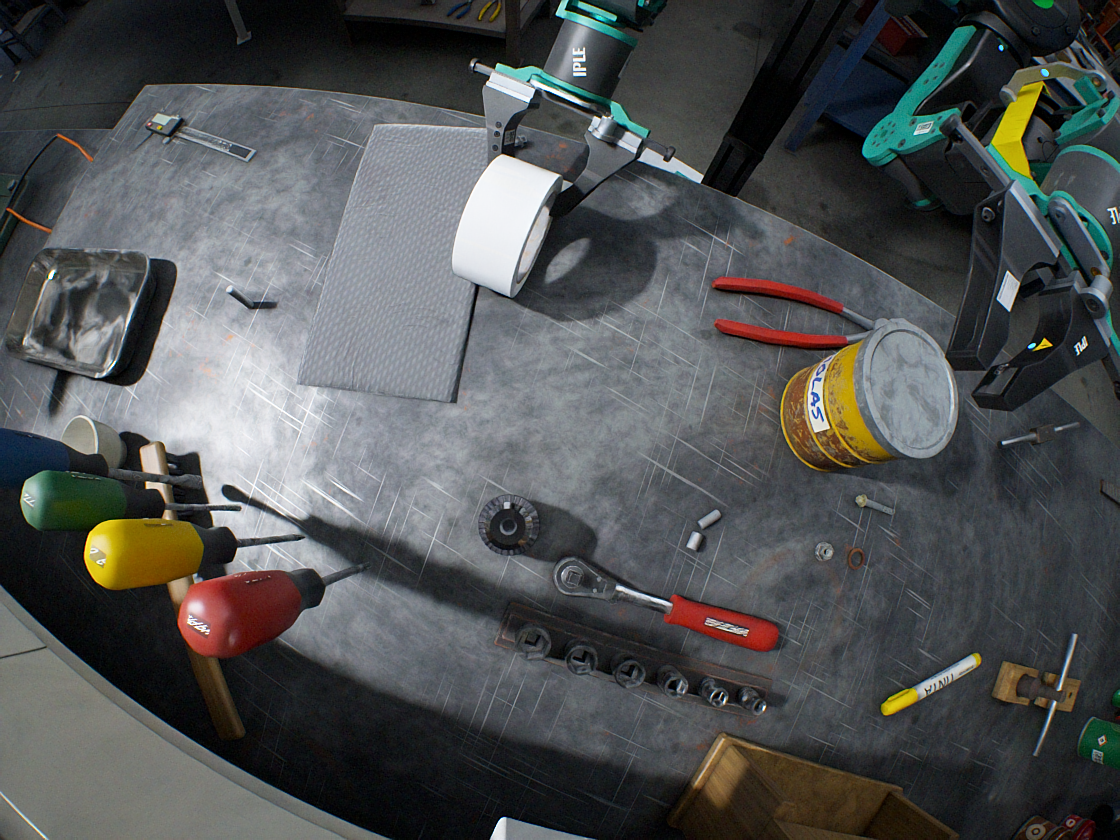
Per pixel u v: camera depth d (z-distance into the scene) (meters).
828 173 1.434
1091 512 0.383
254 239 0.429
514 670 0.376
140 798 0.125
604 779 0.362
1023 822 0.324
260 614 0.165
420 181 0.432
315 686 0.374
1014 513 0.387
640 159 0.909
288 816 0.160
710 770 0.350
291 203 0.434
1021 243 0.135
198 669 0.338
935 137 0.238
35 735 0.117
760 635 0.354
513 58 1.429
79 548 0.388
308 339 0.413
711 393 0.405
